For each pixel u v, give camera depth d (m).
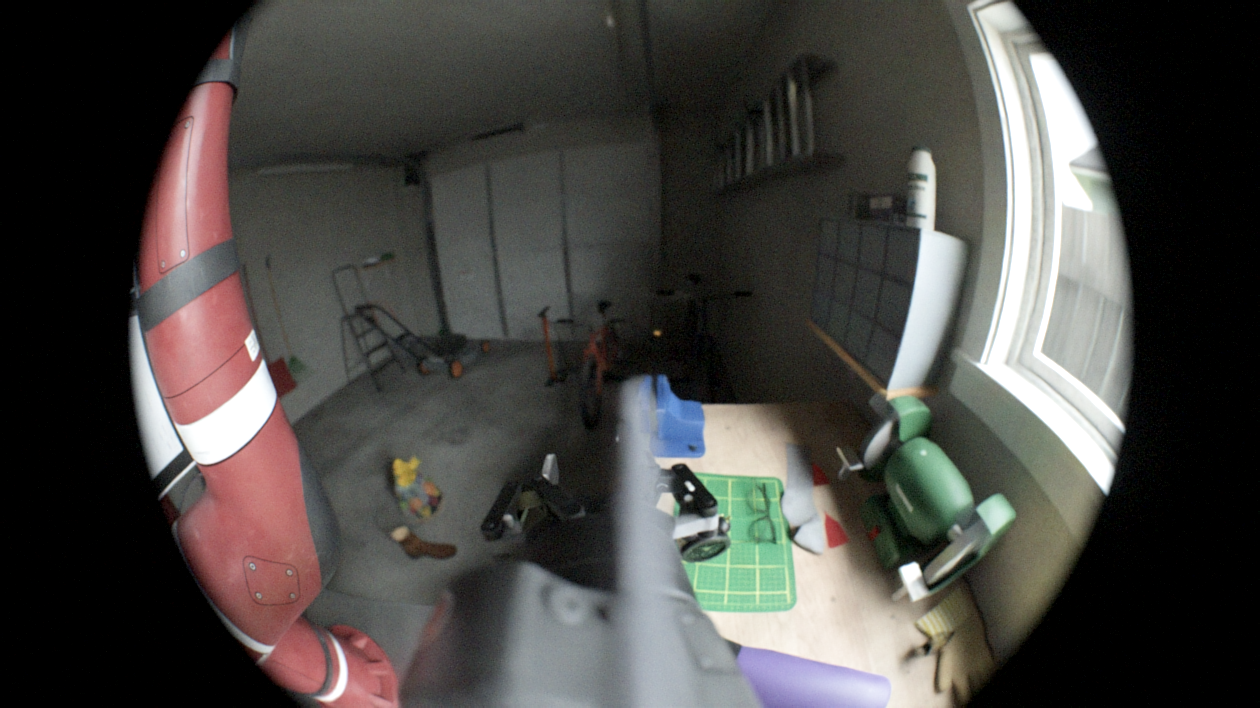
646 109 2.616
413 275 3.549
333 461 1.445
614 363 2.772
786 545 0.398
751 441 0.670
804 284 1.152
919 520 0.258
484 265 3.354
